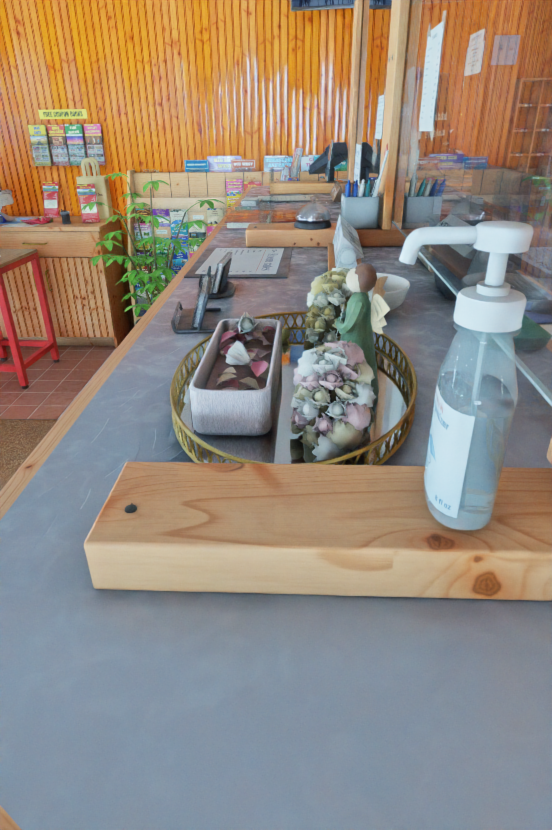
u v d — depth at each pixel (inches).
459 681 11.01
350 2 111.25
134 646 11.84
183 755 9.79
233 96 130.24
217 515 13.37
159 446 19.11
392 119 43.23
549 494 13.95
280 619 12.43
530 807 8.99
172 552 12.54
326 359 17.07
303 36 124.10
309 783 9.36
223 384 19.87
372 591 12.82
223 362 21.67
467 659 11.46
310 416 17.06
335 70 126.83
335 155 90.58
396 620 12.37
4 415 111.60
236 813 8.96
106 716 10.45
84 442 19.41
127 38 125.77
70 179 140.60
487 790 9.22
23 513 15.92
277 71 127.45
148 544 12.53
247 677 11.15
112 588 13.17
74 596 13.11
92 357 138.54
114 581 13.05
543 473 14.78
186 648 11.78
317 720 10.33
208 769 9.58
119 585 13.10
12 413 112.33
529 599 12.73
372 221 47.49
